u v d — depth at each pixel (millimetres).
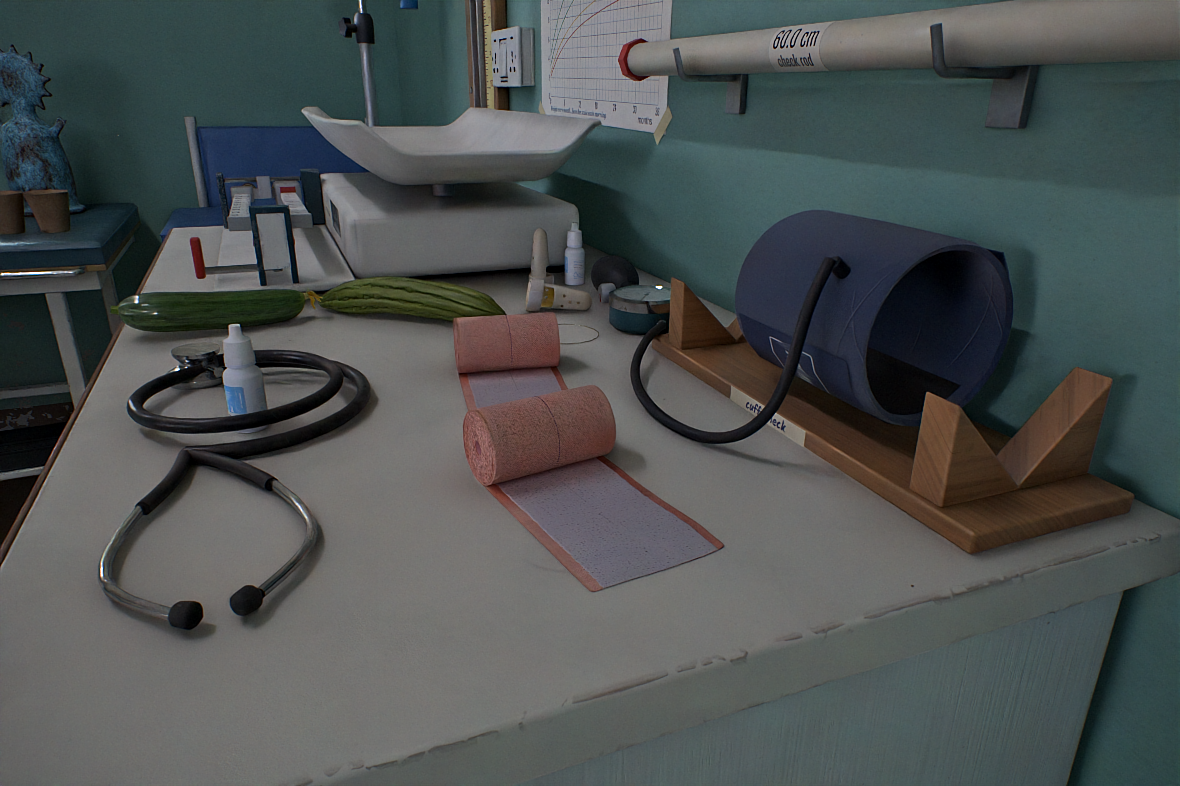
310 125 2278
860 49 505
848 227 474
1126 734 456
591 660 301
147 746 261
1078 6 375
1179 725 428
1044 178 457
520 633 315
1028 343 480
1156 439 418
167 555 366
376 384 577
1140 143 406
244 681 289
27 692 284
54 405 2272
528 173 844
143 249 2224
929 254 418
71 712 275
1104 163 424
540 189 1280
